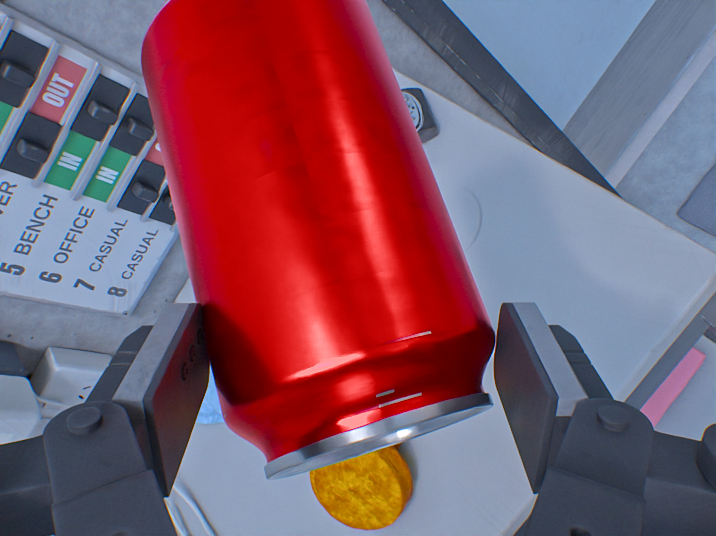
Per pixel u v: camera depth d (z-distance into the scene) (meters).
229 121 0.133
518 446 0.124
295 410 0.119
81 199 0.582
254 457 0.589
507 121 0.909
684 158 1.299
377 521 0.461
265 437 0.127
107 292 0.656
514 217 0.477
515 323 0.126
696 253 0.392
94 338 0.692
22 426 0.555
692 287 0.389
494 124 0.895
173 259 0.695
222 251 0.129
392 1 0.660
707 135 1.282
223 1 0.141
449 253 0.134
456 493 0.455
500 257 0.476
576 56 1.081
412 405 0.119
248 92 0.134
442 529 0.456
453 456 0.463
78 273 0.623
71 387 0.658
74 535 0.070
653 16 1.148
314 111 0.132
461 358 0.125
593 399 0.102
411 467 0.483
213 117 0.135
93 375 0.666
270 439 0.127
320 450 0.118
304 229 0.123
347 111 0.134
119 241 0.630
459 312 0.126
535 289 0.453
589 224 0.439
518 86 0.870
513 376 0.127
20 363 0.611
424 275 0.125
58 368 0.636
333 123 0.132
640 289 0.408
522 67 1.013
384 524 0.460
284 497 0.555
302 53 0.137
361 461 0.450
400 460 0.457
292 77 0.134
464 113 0.528
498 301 0.469
